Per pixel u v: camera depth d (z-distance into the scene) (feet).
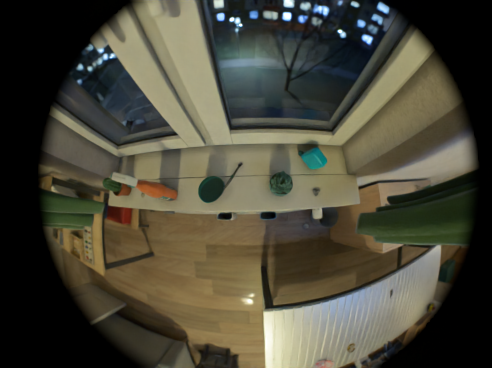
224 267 4.101
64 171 1.026
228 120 1.415
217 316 3.585
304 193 1.818
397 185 2.357
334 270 4.080
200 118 1.353
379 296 1.671
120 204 1.705
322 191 1.828
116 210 3.337
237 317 3.609
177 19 0.360
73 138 0.853
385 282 1.746
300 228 4.462
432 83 0.405
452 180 0.528
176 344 2.490
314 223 4.341
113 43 0.311
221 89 1.000
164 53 0.585
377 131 1.220
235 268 4.104
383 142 1.154
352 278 3.967
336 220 3.774
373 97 0.895
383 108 1.053
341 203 1.791
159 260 4.024
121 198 1.730
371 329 1.437
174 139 1.565
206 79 0.827
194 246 4.236
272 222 4.501
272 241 4.350
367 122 1.361
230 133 1.586
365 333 1.424
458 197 0.314
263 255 4.233
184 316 3.479
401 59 0.448
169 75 0.775
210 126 1.400
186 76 0.766
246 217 4.525
